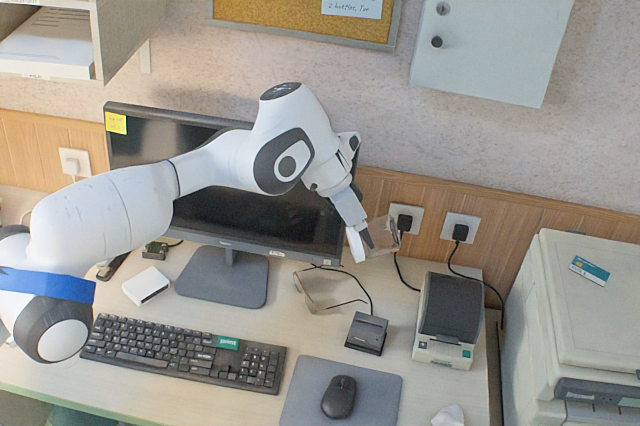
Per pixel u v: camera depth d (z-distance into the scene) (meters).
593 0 1.136
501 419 1.400
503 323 1.547
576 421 1.183
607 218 1.444
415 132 1.389
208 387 1.241
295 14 1.237
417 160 1.435
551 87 1.269
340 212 1.035
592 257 1.324
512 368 1.394
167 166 0.918
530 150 1.374
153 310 1.378
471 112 1.336
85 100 1.453
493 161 1.407
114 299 1.388
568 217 1.464
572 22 1.172
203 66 1.355
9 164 1.608
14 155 1.585
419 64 1.188
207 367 1.257
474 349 1.391
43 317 0.694
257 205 1.323
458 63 1.174
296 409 1.221
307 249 1.383
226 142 0.972
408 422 1.227
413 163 1.442
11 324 0.711
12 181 1.647
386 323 1.345
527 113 1.317
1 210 1.568
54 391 1.181
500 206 1.473
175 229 1.400
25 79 1.436
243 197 1.315
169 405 1.196
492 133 1.361
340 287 1.499
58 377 1.208
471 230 1.515
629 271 1.301
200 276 1.461
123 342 1.277
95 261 0.767
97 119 1.485
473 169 1.428
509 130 1.350
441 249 1.584
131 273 1.456
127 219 0.763
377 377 1.302
